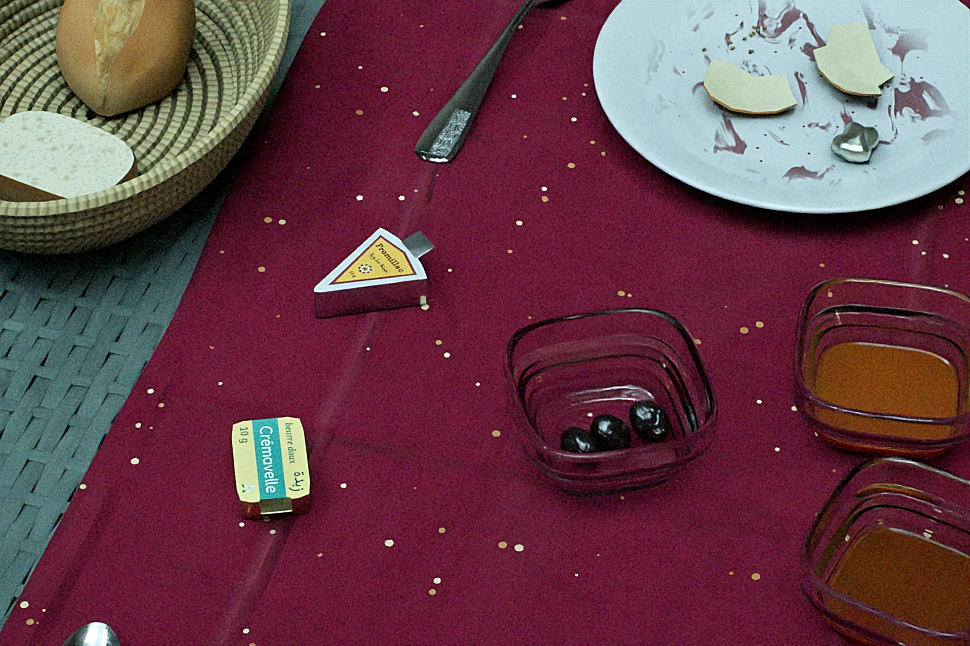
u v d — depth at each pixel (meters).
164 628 1.101
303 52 1.362
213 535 1.136
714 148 1.302
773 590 1.120
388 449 1.172
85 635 1.091
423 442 1.175
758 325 1.229
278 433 1.161
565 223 1.276
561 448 1.159
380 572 1.123
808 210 1.254
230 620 1.104
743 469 1.167
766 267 1.256
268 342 1.217
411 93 1.341
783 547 1.136
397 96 1.339
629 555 1.132
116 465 1.163
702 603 1.114
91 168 1.263
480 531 1.140
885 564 1.116
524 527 1.142
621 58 1.337
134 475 1.159
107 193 1.196
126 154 1.270
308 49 1.364
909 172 1.285
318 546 1.133
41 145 1.274
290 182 1.293
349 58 1.359
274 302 1.235
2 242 1.215
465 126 1.316
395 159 1.306
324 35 1.372
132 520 1.141
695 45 1.358
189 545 1.132
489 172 1.300
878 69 1.342
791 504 1.153
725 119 1.319
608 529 1.142
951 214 1.284
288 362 1.208
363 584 1.119
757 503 1.153
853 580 1.110
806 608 1.113
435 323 1.227
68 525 1.138
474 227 1.273
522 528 1.141
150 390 1.194
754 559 1.131
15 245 1.217
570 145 1.315
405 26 1.378
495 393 1.197
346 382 1.200
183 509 1.146
